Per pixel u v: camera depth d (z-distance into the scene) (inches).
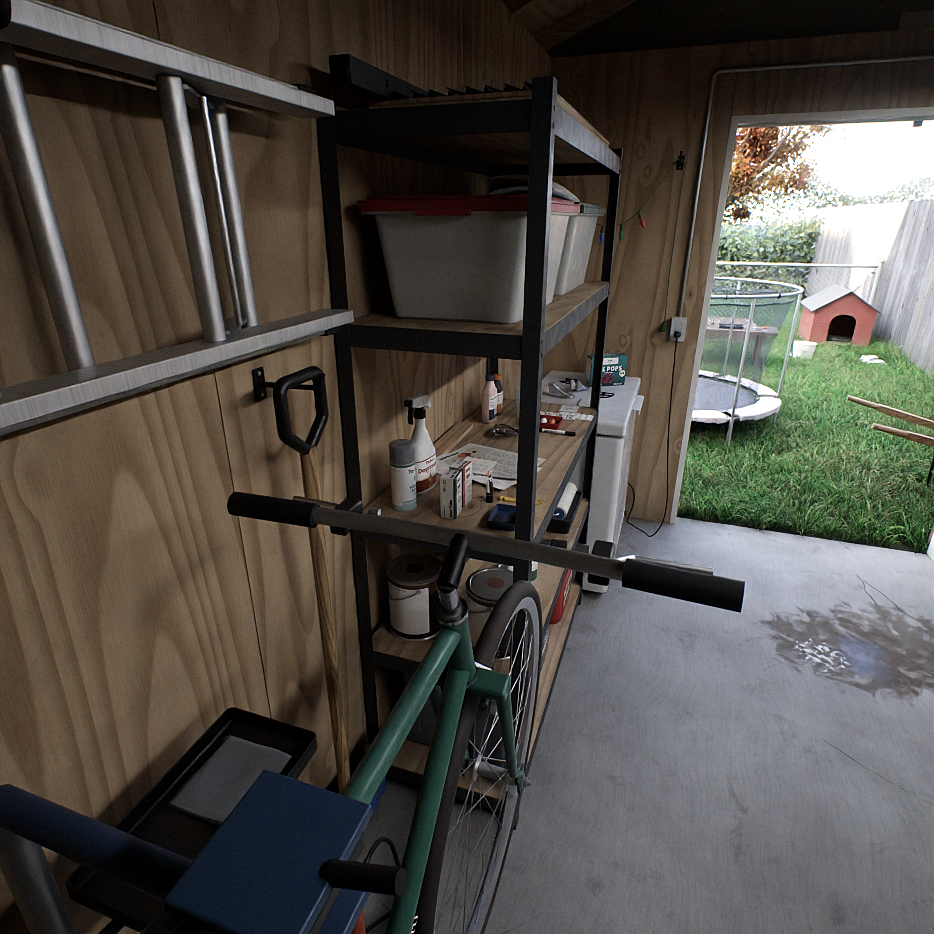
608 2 103.53
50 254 25.16
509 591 39.70
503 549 26.66
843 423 191.17
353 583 60.66
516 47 88.06
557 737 78.10
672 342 118.81
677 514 135.78
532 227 42.37
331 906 17.06
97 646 32.59
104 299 30.28
